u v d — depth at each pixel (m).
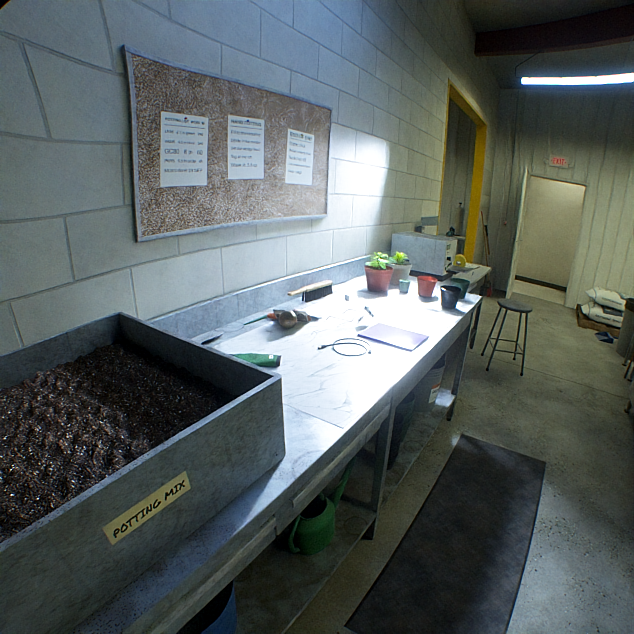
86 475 0.506
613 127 4.040
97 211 0.867
